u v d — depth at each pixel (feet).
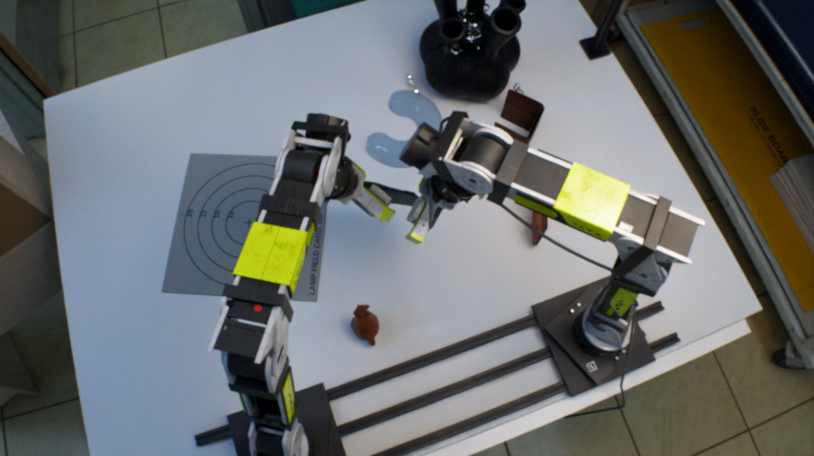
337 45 4.369
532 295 3.622
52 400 6.010
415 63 4.307
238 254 3.696
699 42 6.938
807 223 5.807
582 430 5.969
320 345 3.490
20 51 6.569
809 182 5.719
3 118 4.564
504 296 3.618
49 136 4.051
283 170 2.367
